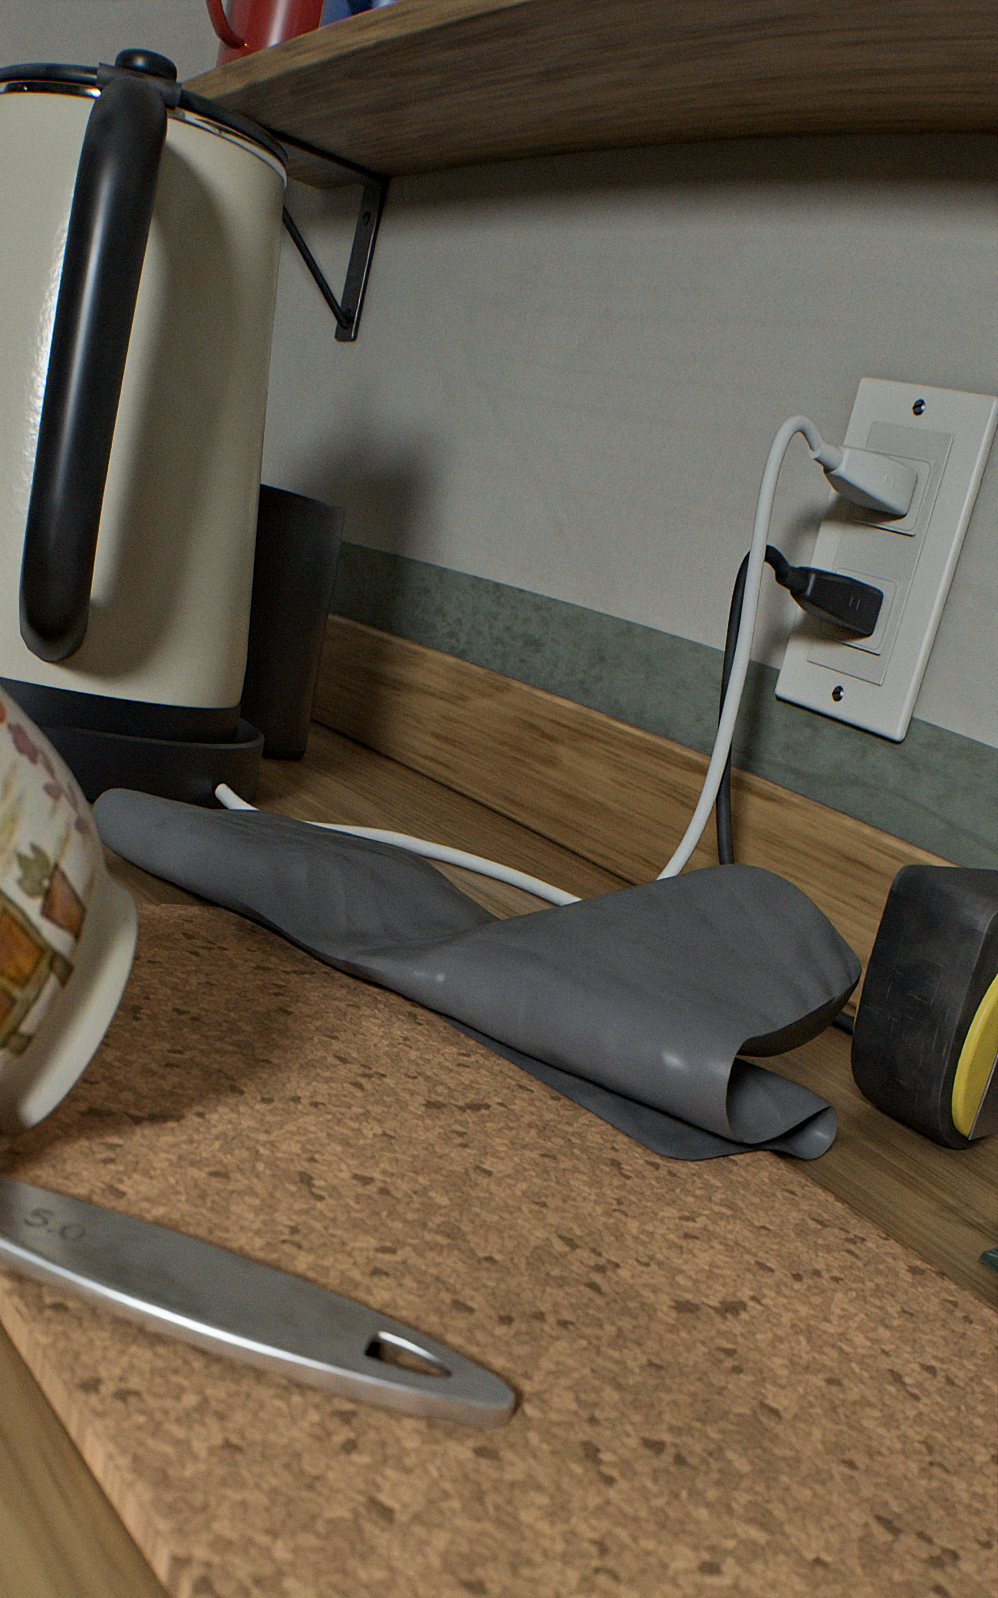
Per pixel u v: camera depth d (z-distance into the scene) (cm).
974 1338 24.9
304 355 80.0
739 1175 28.7
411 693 71.7
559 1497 16.8
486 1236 22.6
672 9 39.6
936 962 33.4
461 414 67.7
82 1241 17.9
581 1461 17.6
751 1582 16.4
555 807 63.0
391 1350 18.7
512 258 62.9
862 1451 19.9
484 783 67.3
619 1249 23.6
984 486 43.9
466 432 67.6
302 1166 23.0
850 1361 22.4
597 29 43.1
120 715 45.0
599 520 60.3
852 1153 34.3
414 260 69.6
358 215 73.6
